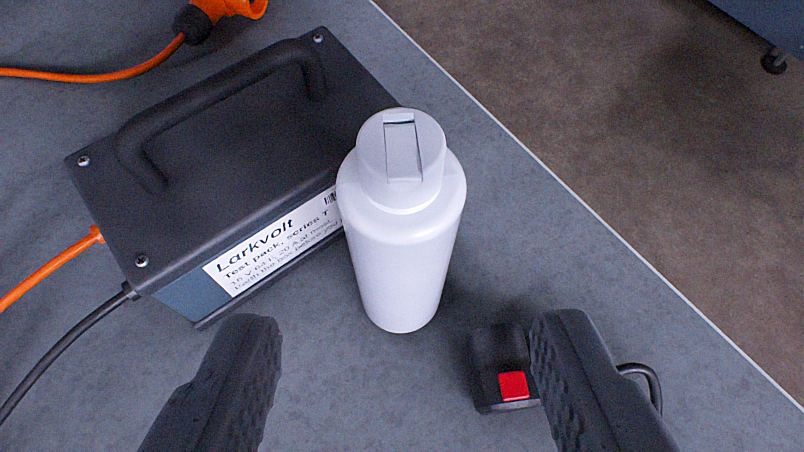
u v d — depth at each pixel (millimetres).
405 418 278
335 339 297
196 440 74
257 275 291
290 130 262
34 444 272
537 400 250
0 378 287
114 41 403
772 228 1198
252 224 243
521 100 1370
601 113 1350
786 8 1255
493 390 251
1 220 332
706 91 1384
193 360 292
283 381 286
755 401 282
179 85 383
